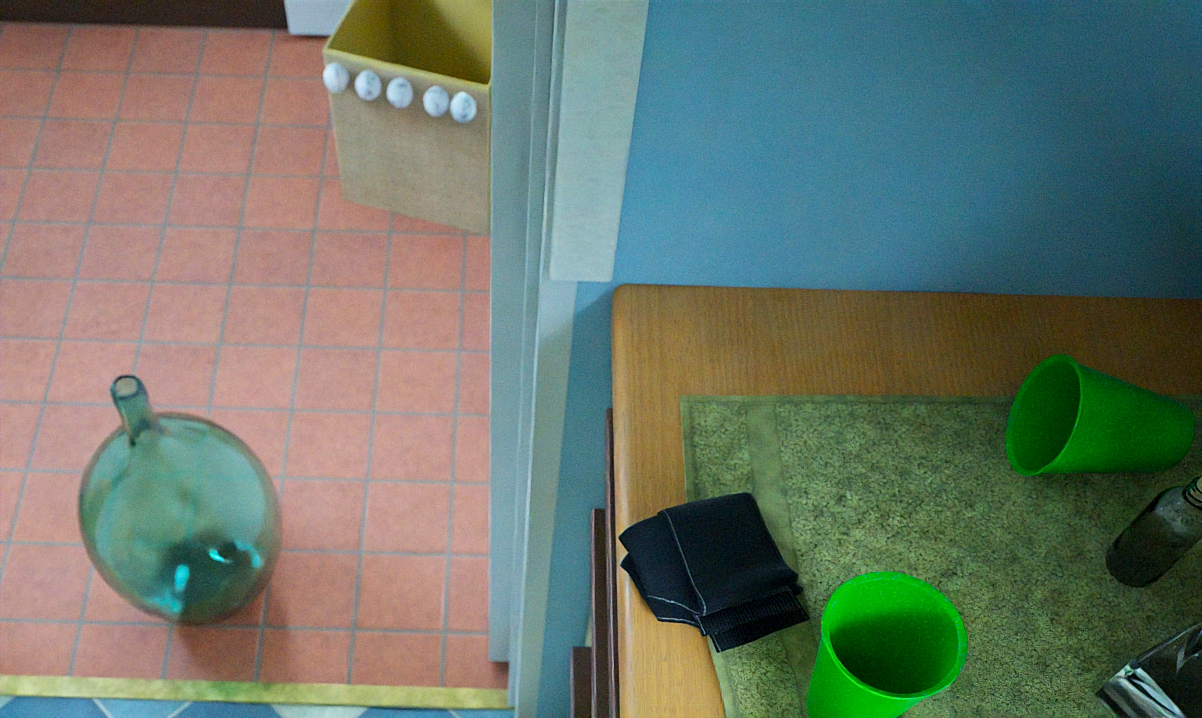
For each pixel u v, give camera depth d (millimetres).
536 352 997
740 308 887
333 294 2106
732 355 866
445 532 1881
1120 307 893
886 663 708
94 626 1793
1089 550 788
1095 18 697
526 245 1020
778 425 832
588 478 1132
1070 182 804
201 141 2280
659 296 891
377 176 2137
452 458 1947
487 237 2175
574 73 723
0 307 2080
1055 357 778
